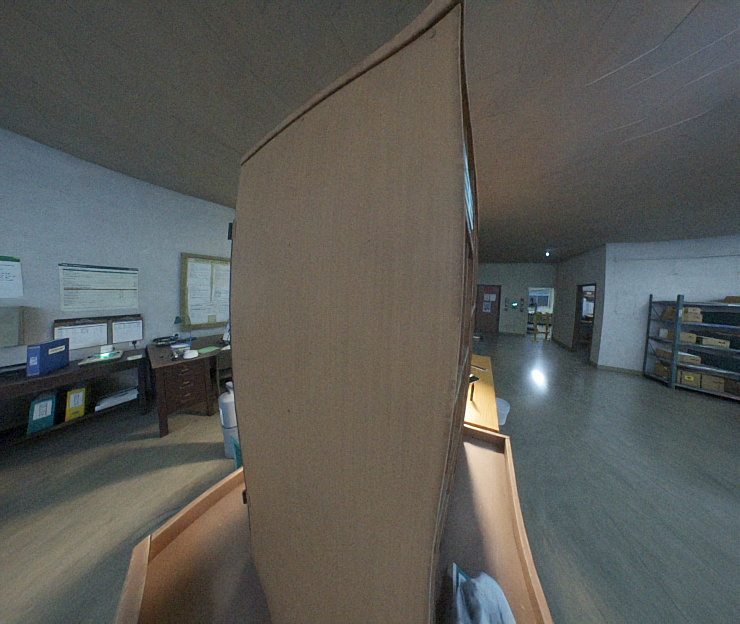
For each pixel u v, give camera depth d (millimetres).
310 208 261
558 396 2529
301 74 896
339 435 237
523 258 5906
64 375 1359
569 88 876
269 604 381
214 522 511
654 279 3016
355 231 218
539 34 704
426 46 167
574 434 1737
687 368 2774
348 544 238
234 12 689
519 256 5659
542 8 651
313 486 275
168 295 2151
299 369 277
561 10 658
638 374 3134
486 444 922
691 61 823
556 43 727
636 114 991
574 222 2661
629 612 792
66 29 836
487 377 1681
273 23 703
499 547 483
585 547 922
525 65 798
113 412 1725
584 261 4293
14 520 1056
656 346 3013
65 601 804
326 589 268
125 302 1801
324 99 253
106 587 808
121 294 1774
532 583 398
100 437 1458
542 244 4107
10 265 1400
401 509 190
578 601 782
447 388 166
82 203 1573
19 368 1446
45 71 999
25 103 1187
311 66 857
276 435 326
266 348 329
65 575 858
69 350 1564
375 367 206
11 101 1197
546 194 2019
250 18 697
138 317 1886
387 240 196
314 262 255
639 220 2265
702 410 2198
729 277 2677
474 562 454
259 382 350
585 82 850
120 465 1239
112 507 1031
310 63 842
